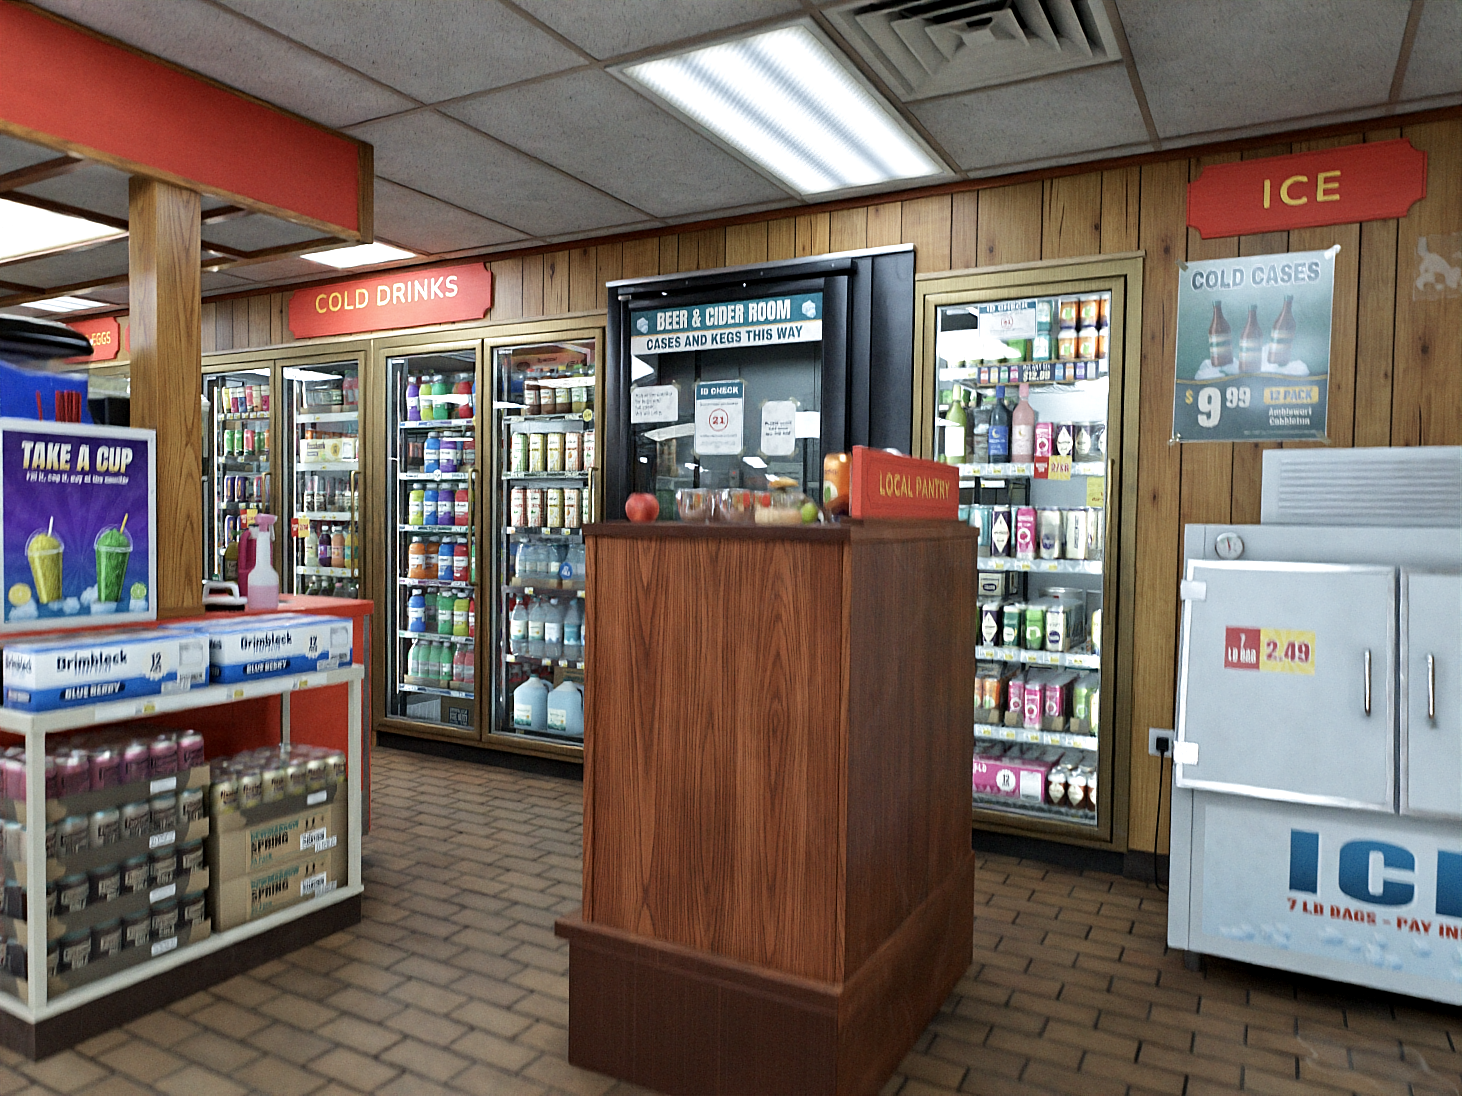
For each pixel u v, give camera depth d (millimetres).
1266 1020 2343
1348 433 2941
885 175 3401
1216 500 3115
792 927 1888
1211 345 3110
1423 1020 2353
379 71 2669
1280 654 2501
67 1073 2056
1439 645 2354
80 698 2168
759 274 3762
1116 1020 2333
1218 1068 2134
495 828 3695
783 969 1900
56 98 2391
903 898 2123
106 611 2529
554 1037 2223
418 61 2607
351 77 2710
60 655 2129
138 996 2275
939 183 3502
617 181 3527
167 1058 2117
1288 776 2420
